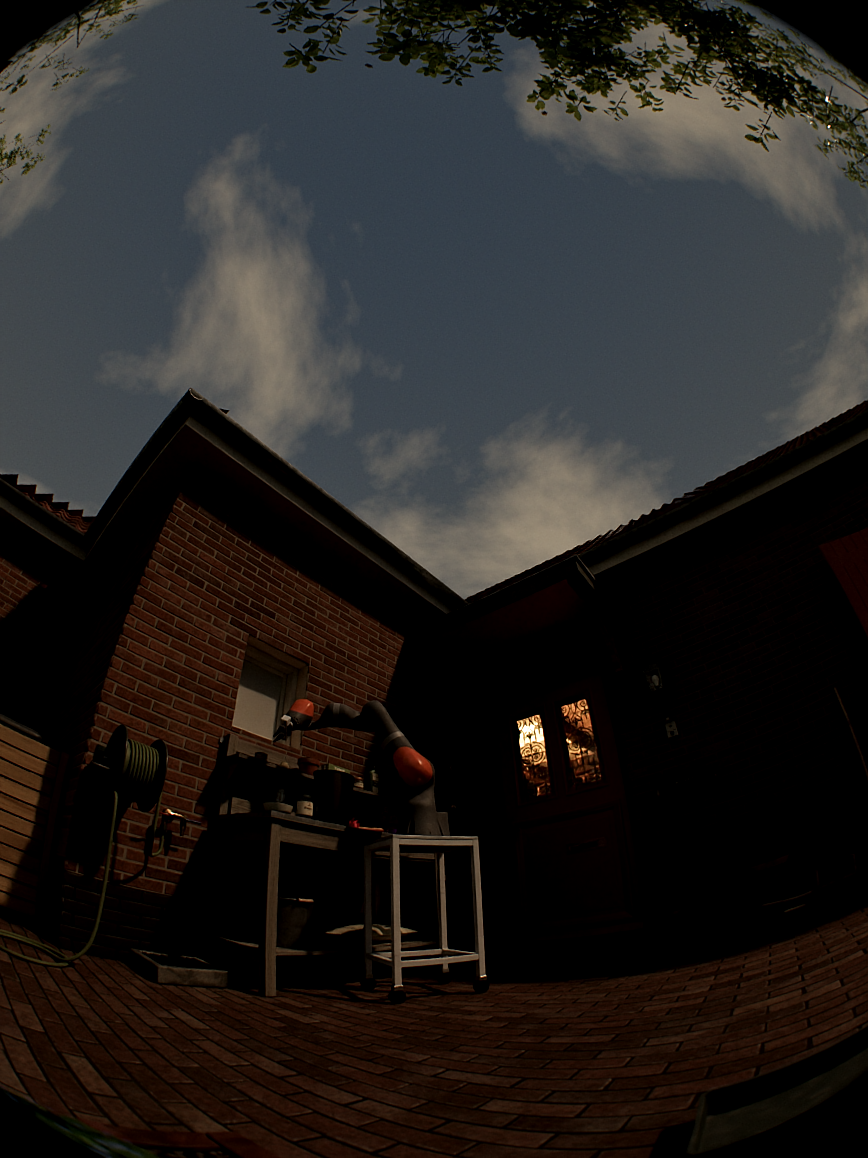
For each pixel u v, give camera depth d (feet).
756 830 6.685
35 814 4.888
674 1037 1.923
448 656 14.451
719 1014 2.042
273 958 4.568
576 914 9.383
